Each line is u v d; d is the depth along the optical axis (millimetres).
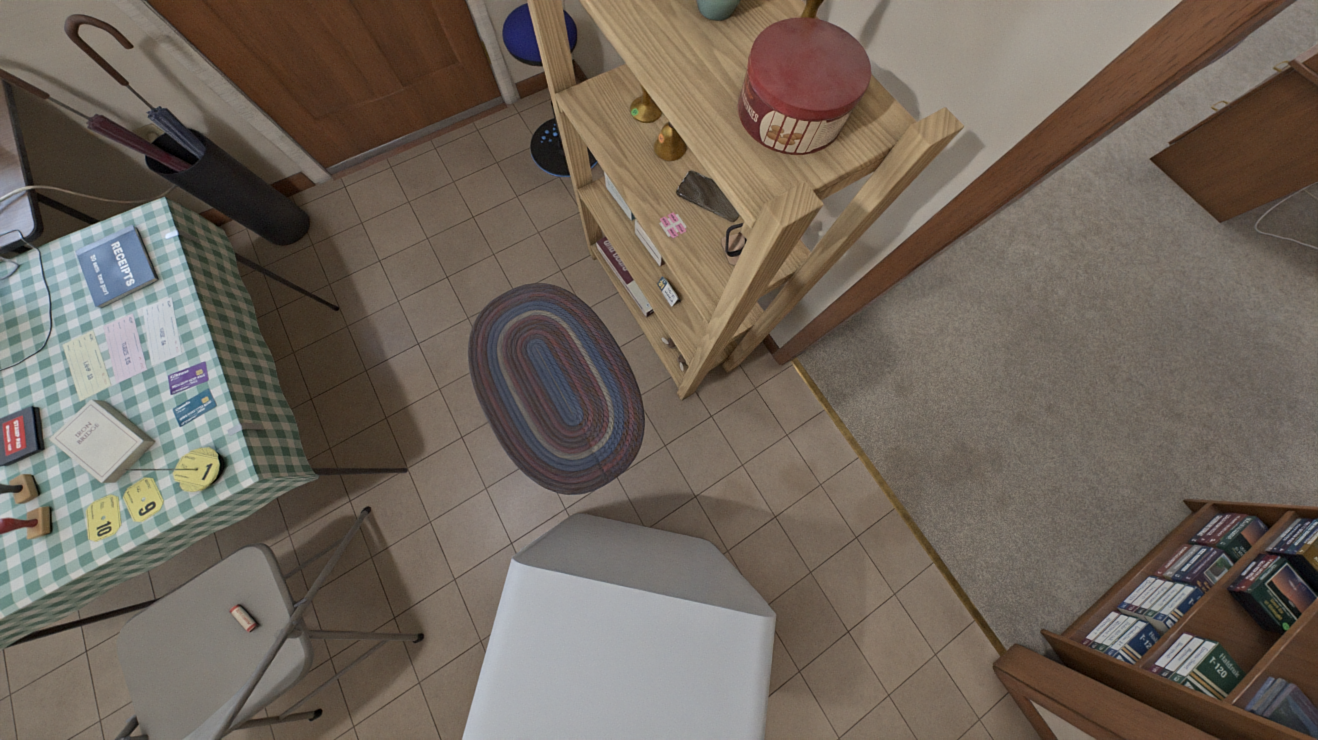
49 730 1346
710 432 1707
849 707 1447
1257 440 1784
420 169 2026
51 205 1366
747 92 534
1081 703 1221
